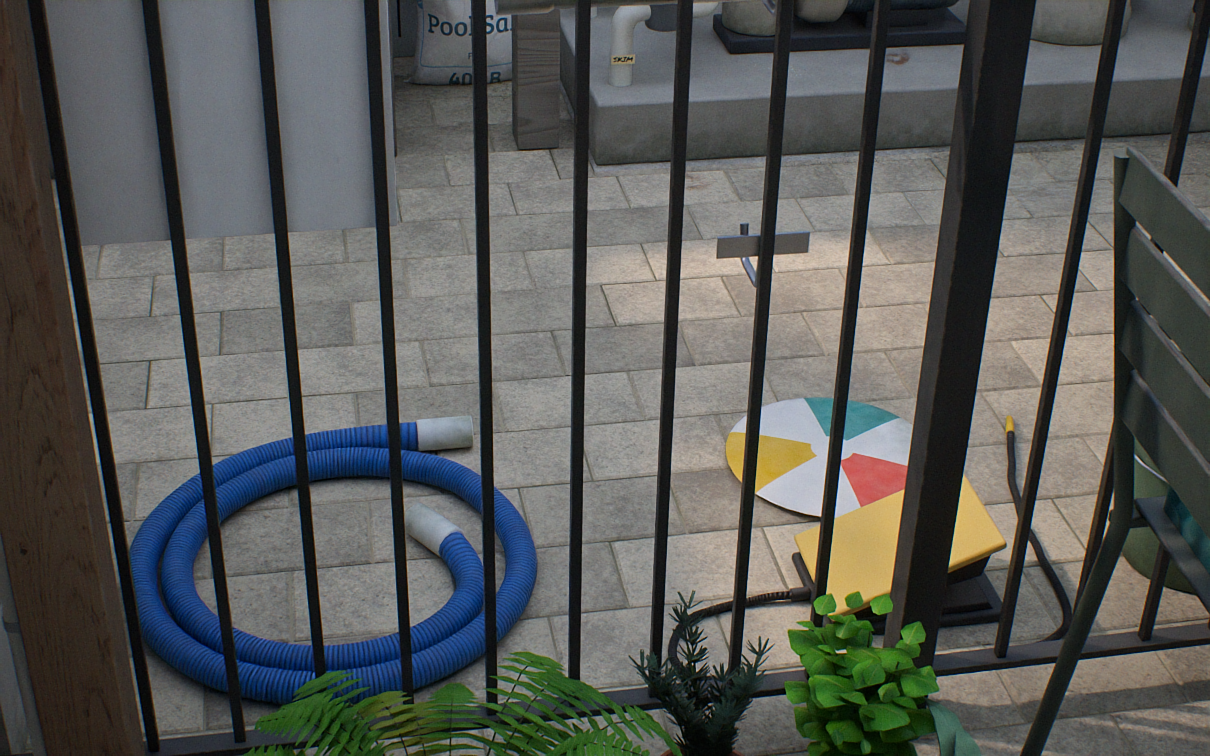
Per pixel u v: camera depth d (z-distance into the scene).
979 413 2.753
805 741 2.097
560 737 1.711
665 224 3.314
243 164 1.623
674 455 2.630
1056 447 2.673
